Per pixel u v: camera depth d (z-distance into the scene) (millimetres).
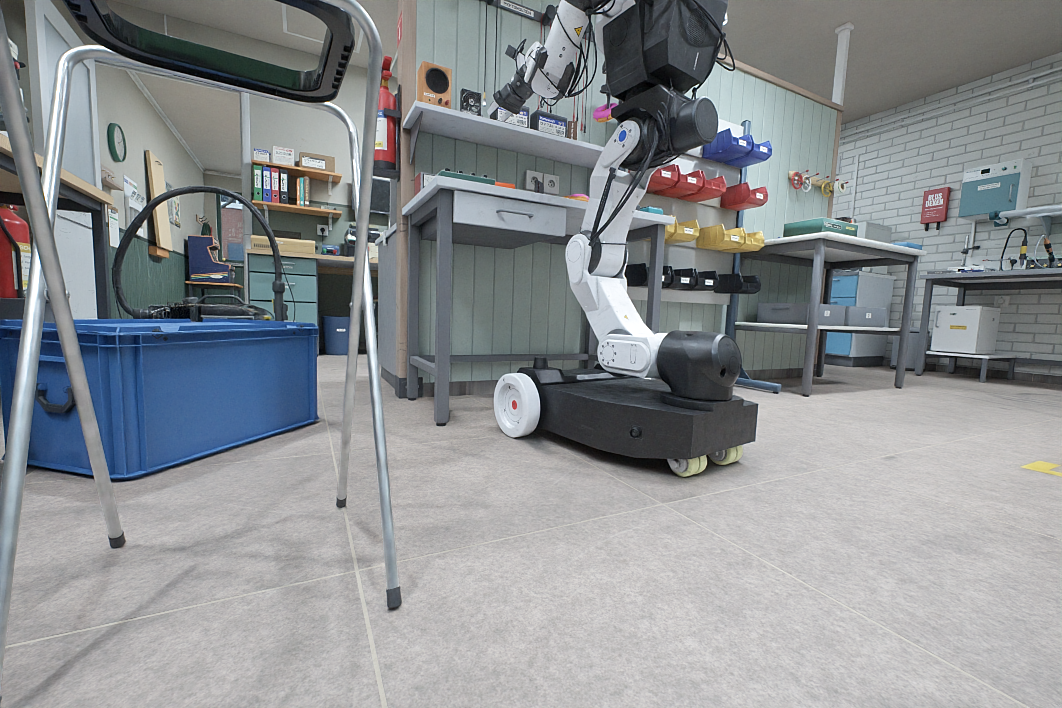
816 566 726
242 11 3220
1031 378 3485
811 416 1887
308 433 1366
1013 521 925
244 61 678
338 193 3930
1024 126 3510
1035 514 964
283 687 460
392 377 2205
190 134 5657
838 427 1705
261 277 3122
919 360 3591
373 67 542
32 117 2418
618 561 719
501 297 2110
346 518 831
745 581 677
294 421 1407
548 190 2124
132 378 958
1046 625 601
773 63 3622
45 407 982
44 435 1006
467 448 1276
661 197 2366
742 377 2638
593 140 2251
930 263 4046
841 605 628
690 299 2538
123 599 585
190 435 1087
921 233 4101
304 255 3202
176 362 1045
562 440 1392
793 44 3364
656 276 1860
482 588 636
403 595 614
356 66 3892
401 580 648
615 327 1352
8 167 1410
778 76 3811
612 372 1338
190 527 776
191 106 4836
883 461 1300
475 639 537
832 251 2709
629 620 581
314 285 3278
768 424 1711
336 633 538
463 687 468
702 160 2471
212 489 935
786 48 3417
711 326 2771
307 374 1449
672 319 2617
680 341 1164
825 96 4118
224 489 937
